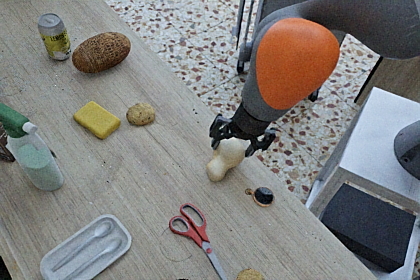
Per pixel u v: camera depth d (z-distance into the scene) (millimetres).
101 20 1200
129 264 782
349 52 2548
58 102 1008
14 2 1217
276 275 785
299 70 602
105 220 824
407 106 1302
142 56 1123
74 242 796
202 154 941
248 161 936
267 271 789
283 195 889
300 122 2195
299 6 673
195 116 1007
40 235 807
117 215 839
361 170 1149
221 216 850
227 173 914
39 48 1114
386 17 574
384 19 577
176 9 2710
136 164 914
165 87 1059
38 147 720
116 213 842
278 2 1803
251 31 2622
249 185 899
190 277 773
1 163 898
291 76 612
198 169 916
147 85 1060
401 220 1609
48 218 828
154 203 860
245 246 815
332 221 1587
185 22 2638
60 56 1071
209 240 818
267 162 2029
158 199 866
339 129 2181
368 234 1565
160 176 899
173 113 1009
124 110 1005
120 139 953
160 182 890
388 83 2054
